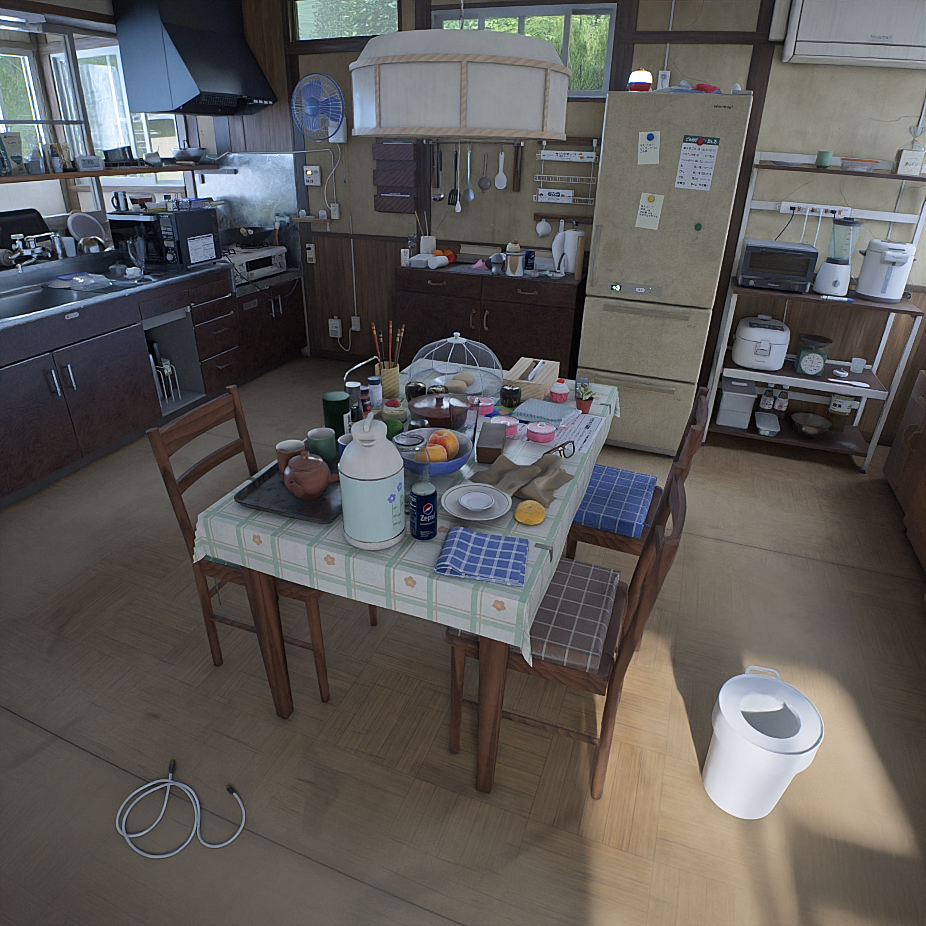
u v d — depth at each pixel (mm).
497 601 1157
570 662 1366
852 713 1786
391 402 1843
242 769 1595
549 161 3508
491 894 1330
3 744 1616
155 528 2598
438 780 1586
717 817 1497
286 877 1349
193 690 1827
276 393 4034
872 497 2967
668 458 3303
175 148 4033
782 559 2493
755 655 2006
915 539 2504
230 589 2256
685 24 2968
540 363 2177
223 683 1856
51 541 2487
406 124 1195
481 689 1368
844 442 3274
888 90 2781
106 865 1346
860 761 1635
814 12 2603
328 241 4254
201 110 3764
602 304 3042
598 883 1353
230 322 3841
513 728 1740
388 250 4124
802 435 3303
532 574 1214
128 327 3109
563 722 1761
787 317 3417
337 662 1951
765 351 3115
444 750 1669
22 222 3249
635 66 3134
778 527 2710
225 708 1772
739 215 3273
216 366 3799
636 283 2937
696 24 2951
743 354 3202
